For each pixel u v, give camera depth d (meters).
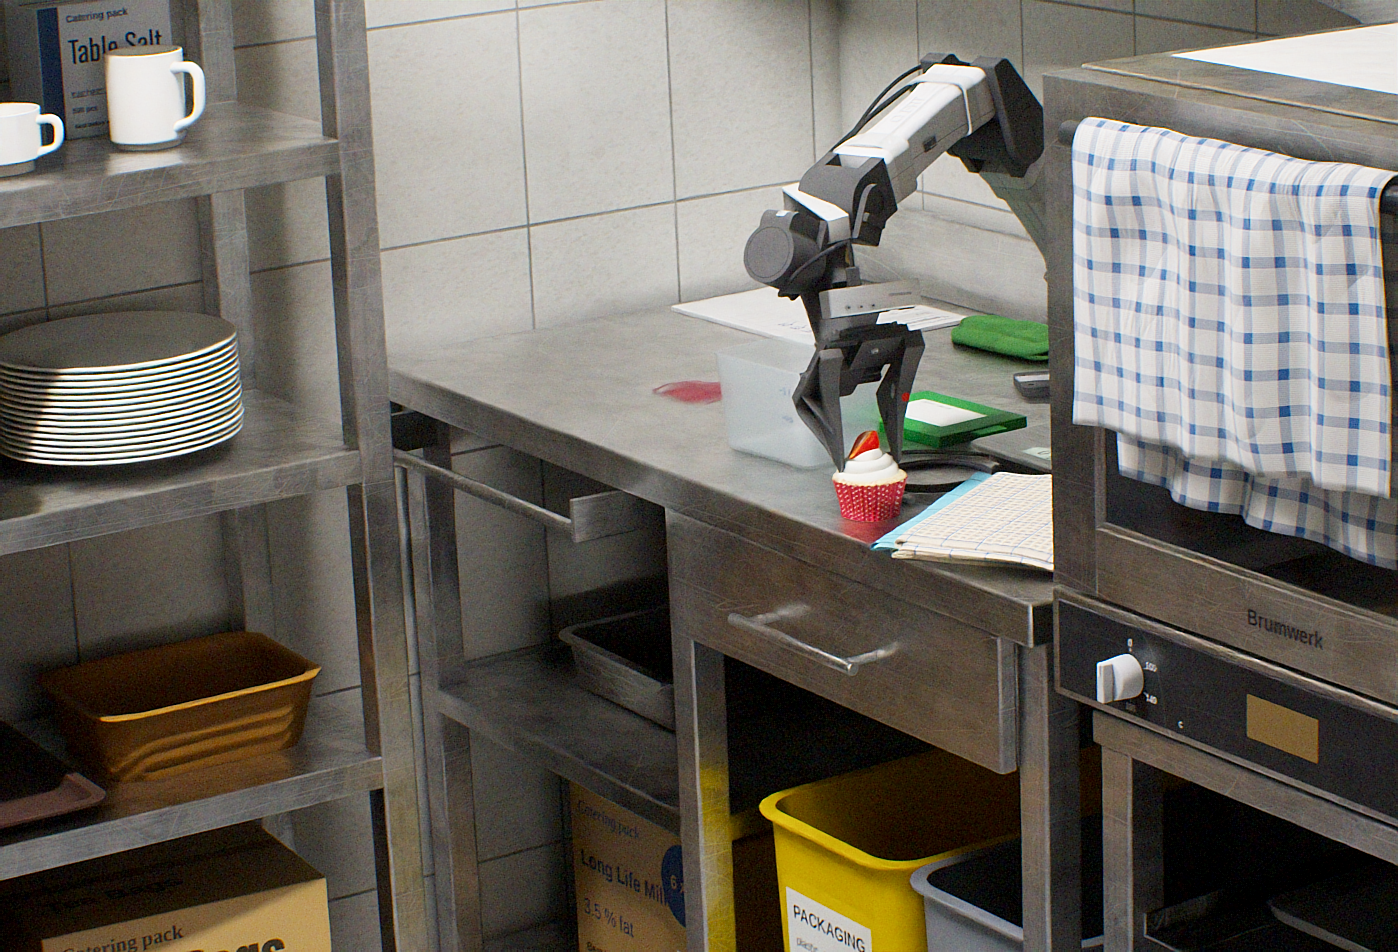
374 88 4.026
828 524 3.358
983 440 3.540
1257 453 2.693
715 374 3.944
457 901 4.225
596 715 4.036
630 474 3.628
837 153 3.438
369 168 3.634
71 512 3.529
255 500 3.639
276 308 4.013
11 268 3.828
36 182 3.462
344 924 4.218
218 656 3.942
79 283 3.875
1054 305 3.001
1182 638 2.935
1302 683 2.816
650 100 4.228
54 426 3.619
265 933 3.787
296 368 4.042
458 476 3.840
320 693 4.141
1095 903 3.615
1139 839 3.129
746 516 3.456
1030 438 3.540
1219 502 2.811
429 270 4.111
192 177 3.530
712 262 4.320
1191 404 2.749
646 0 4.198
